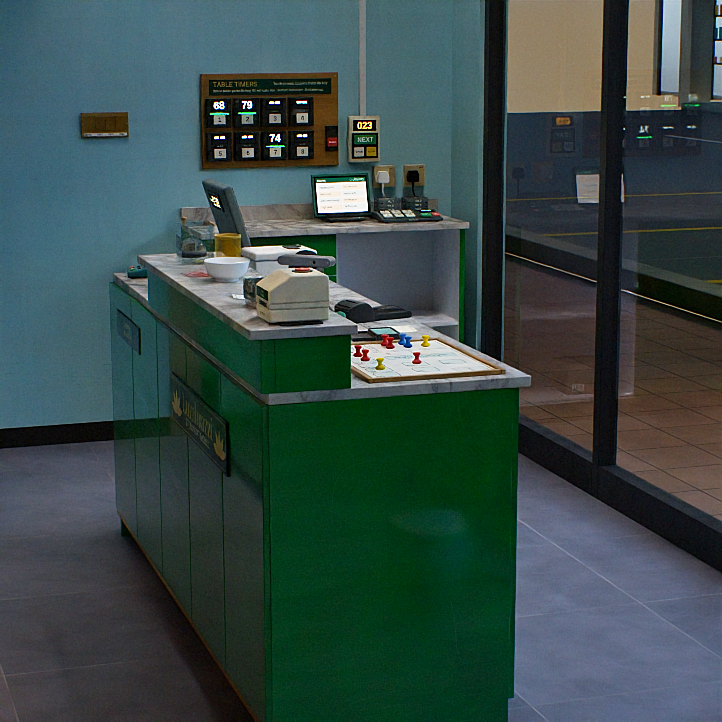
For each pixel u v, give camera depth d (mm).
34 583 5106
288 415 3671
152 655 4523
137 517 5189
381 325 4471
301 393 3671
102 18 6546
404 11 6907
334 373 3686
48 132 6563
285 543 3724
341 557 3770
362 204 6855
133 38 6596
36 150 6561
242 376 3799
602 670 4410
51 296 6682
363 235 7013
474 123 6816
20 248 6611
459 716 3934
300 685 3797
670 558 5331
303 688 3801
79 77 6560
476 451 3824
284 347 3640
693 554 5351
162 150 6710
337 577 3776
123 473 5381
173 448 4593
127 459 5295
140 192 6714
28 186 6577
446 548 3845
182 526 4542
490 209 6803
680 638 4638
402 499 3790
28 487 6165
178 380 4446
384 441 3751
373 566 3798
